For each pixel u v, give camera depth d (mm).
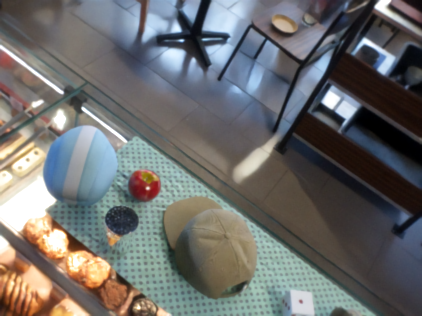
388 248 2421
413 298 2278
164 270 1055
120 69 2683
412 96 2035
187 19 3044
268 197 2414
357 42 2426
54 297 1197
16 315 1124
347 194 2570
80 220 1074
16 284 1134
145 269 1045
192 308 1020
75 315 1147
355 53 2397
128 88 2611
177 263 1066
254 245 1060
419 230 2552
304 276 1141
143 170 1122
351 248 2360
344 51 2094
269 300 1079
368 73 2089
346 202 2534
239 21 3269
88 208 1097
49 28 2731
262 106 2814
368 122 2718
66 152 1030
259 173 2494
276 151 2623
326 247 2323
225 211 1078
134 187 1096
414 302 2266
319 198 2500
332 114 2659
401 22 1898
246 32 2558
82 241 1045
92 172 1036
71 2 2919
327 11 2900
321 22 2962
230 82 2865
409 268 2380
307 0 2945
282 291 1102
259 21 2518
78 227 1063
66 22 2799
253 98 2833
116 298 1244
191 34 2943
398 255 2411
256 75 2970
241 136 2620
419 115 2065
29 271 1231
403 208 2389
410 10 1971
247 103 2793
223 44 3069
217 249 1010
